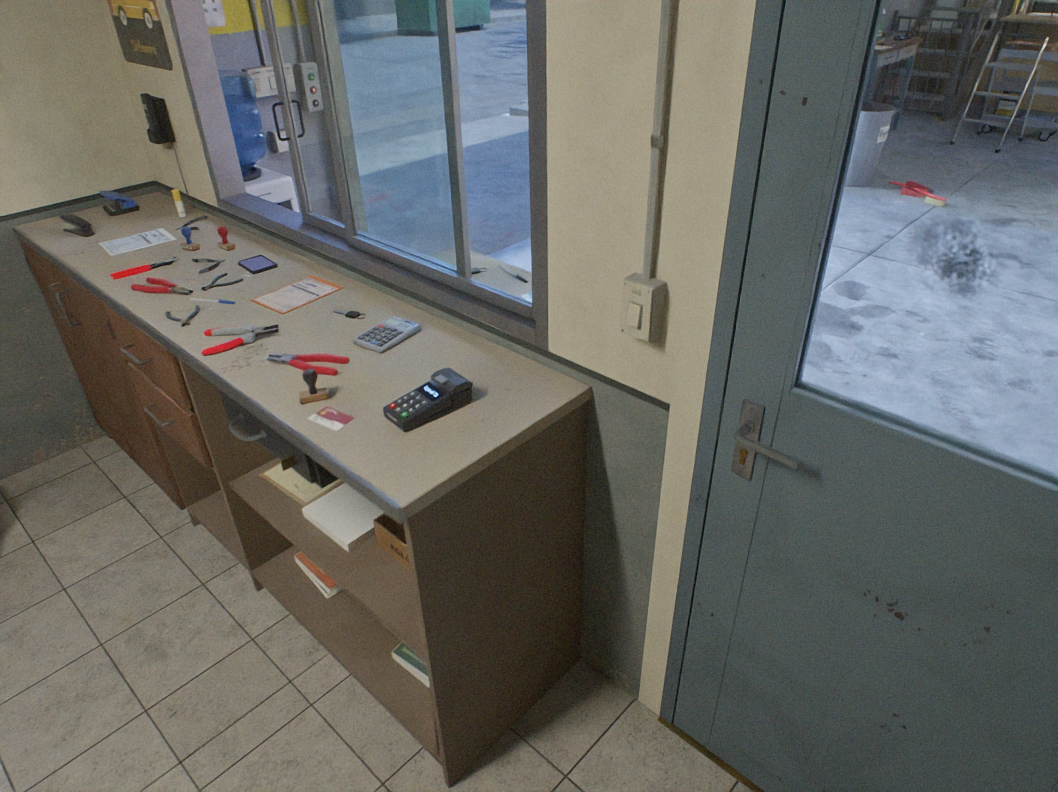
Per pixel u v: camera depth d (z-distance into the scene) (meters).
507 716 1.881
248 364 1.685
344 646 2.039
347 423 1.471
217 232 2.455
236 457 2.093
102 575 2.417
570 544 1.786
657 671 1.860
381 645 2.040
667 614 1.730
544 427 1.494
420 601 1.407
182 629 2.220
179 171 2.662
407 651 1.968
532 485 1.554
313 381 1.513
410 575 1.784
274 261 2.221
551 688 2.022
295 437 1.447
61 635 2.208
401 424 1.427
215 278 2.099
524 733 1.909
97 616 2.269
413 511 1.280
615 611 1.878
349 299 1.975
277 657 2.127
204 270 2.138
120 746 1.898
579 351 1.557
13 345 2.717
